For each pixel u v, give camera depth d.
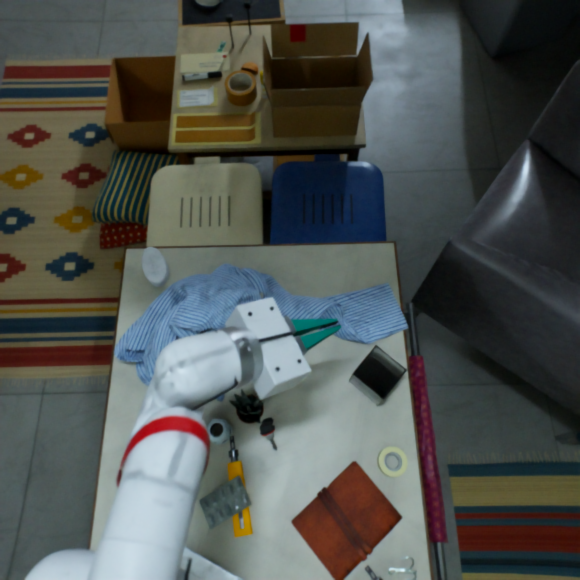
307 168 1.469
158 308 1.014
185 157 1.628
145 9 2.439
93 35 2.382
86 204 2.038
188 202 1.436
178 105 1.624
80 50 2.349
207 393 0.557
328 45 1.489
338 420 0.988
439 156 2.097
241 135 1.575
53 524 1.607
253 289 0.971
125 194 1.864
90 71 2.296
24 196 2.056
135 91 2.202
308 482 0.947
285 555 0.903
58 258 1.950
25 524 1.609
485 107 2.185
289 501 0.936
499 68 2.263
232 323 0.649
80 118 2.199
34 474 1.663
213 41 1.726
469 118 2.166
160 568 0.432
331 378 1.018
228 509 0.912
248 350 0.588
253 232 1.395
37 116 2.206
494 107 2.184
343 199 1.431
